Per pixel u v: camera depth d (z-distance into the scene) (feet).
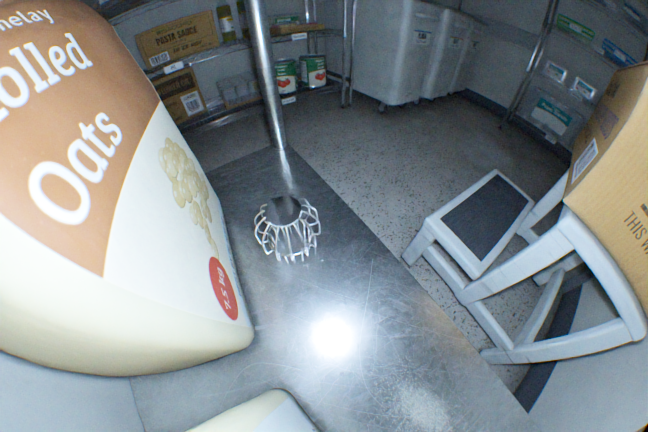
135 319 0.239
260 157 1.690
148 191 0.424
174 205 0.547
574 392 0.446
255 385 0.701
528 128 3.680
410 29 2.361
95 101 0.276
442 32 2.662
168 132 0.682
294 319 0.896
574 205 0.497
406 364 0.737
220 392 0.667
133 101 0.446
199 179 0.913
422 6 2.099
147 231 0.366
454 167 2.832
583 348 0.430
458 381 0.650
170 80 2.416
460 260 1.215
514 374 1.091
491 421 0.483
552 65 2.081
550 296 1.110
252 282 1.015
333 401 0.660
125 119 0.385
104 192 0.263
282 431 0.345
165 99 2.559
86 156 0.231
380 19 2.522
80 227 0.187
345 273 1.036
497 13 2.708
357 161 2.930
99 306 0.180
